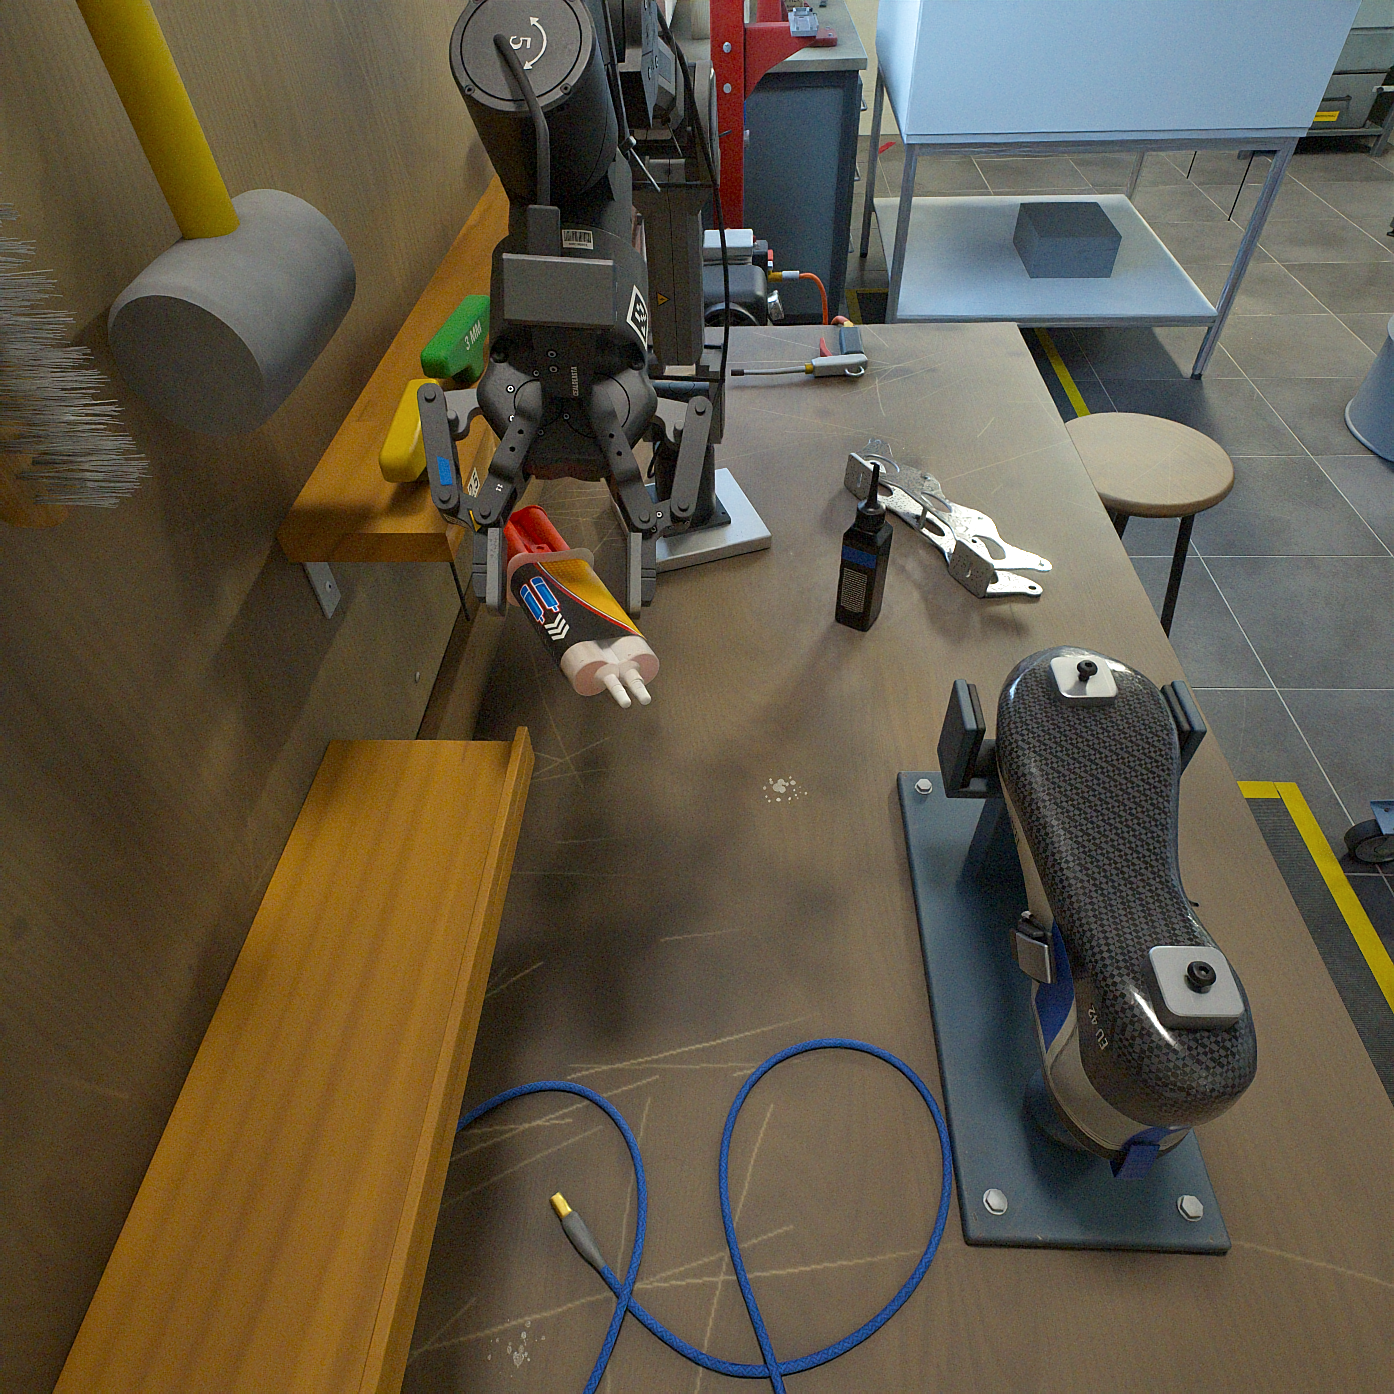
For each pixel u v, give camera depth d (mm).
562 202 400
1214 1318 492
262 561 429
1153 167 4591
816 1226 529
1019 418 1162
